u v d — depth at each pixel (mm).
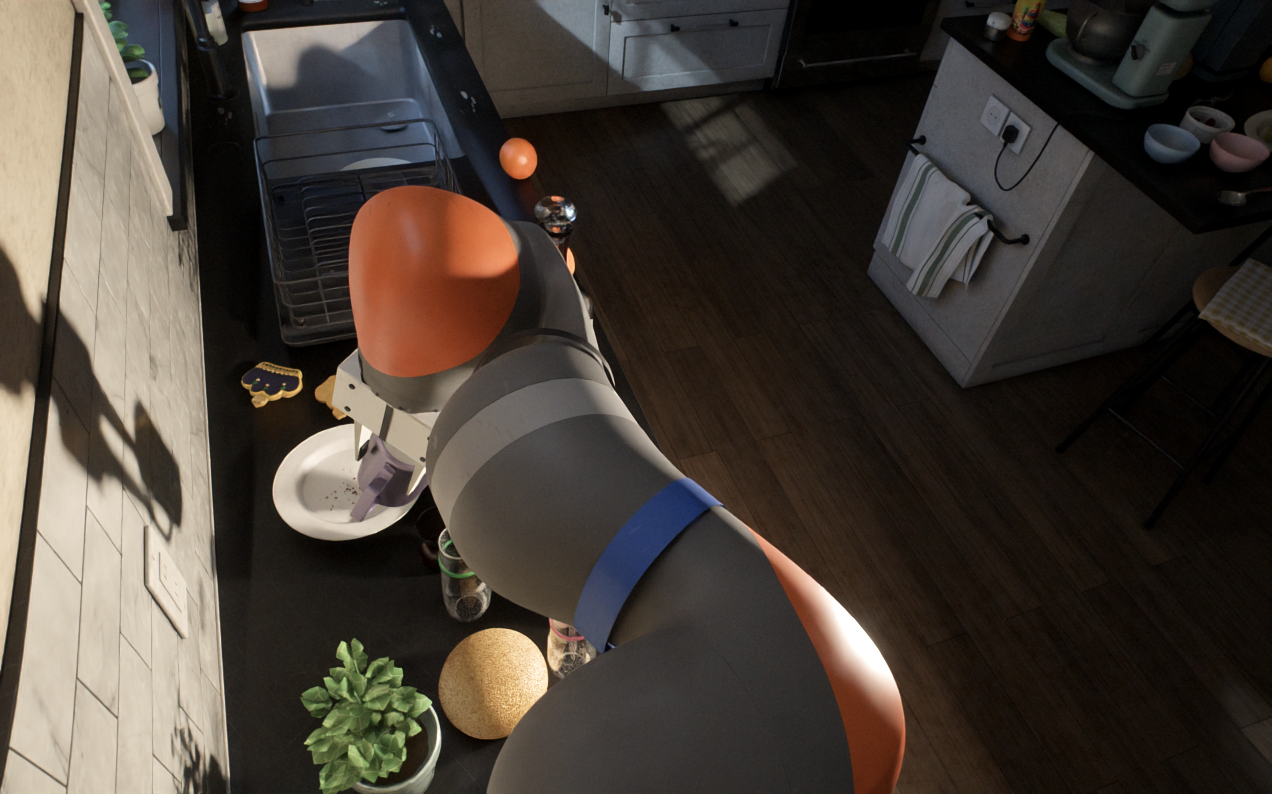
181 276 1307
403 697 831
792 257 3124
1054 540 2369
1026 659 2117
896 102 3974
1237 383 2654
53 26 949
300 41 2146
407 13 2155
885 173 3557
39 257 731
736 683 380
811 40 3707
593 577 459
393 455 885
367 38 2199
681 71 3632
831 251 3168
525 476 463
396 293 565
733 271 3040
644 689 372
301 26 2118
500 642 984
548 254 646
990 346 2596
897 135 3773
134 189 1114
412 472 892
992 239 2475
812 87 3990
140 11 1715
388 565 1111
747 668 389
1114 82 2158
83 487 692
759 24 3594
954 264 2562
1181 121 2120
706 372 2686
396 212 571
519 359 514
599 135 3561
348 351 1359
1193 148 1974
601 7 3292
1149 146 1967
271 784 923
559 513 457
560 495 459
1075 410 2718
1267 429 2739
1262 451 2671
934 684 2051
